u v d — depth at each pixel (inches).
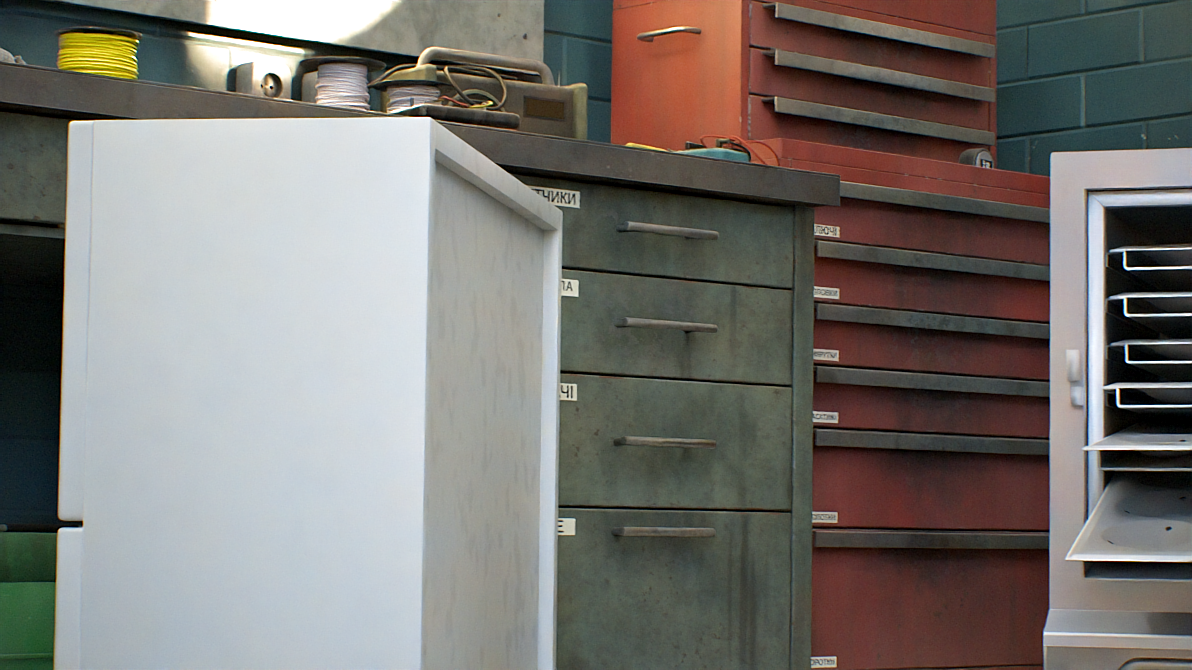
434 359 106.69
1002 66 200.48
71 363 103.73
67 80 126.64
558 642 146.93
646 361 151.93
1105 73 193.44
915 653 173.45
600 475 149.37
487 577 117.40
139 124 104.08
